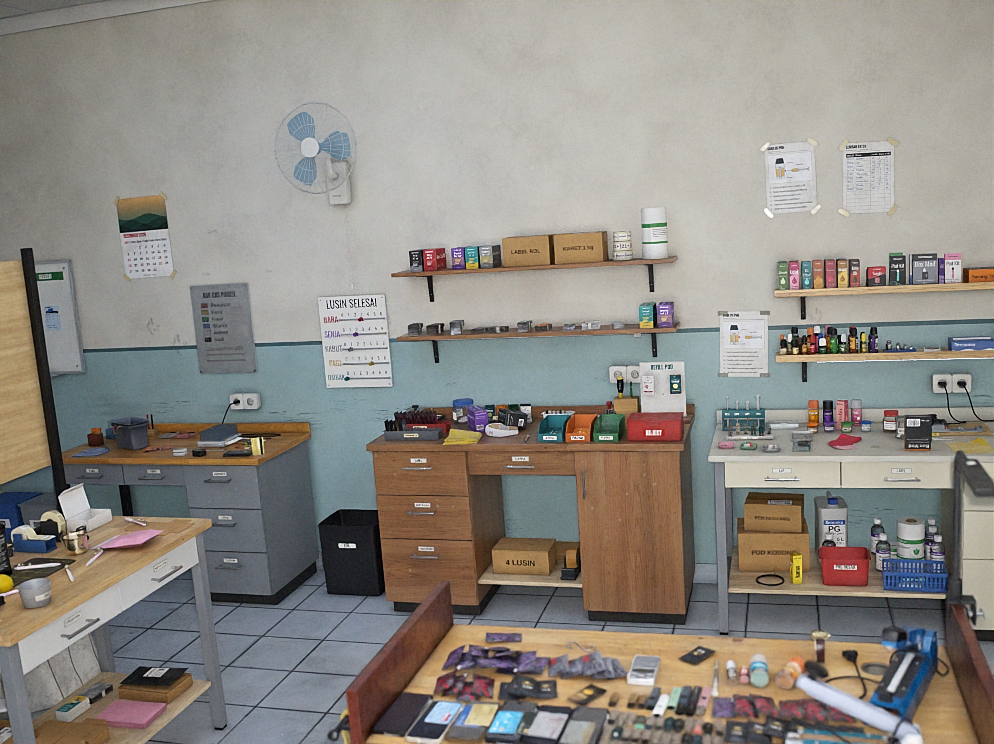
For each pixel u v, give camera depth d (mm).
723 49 4215
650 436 4091
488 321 4720
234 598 4825
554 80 4432
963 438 3927
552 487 4784
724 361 4452
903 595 3886
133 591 3121
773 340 4378
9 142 5271
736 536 4582
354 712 2007
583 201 4495
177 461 4687
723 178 4312
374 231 4794
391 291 4826
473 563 4377
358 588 4804
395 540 4461
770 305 4355
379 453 4404
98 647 3678
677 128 4326
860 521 4416
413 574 4467
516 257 4444
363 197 4778
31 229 5331
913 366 4237
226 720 3617
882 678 1996
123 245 5187
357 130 4725
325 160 4634
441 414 4790
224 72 4857
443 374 4831
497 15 4448
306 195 4857
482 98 4535
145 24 4927
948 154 4049
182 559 3384
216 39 4837
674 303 4467
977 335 4144
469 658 2327
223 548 4720
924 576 4014
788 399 4407
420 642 2351
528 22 4416
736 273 4370
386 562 4493
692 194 4360
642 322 4349
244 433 5154
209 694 3576
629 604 4213
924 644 2101
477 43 4495
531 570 4436
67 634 2822
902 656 2082
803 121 4180
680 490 4069
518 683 2180
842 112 4132
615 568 4201
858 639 3959
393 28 4588
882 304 4227
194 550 3455
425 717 2091
